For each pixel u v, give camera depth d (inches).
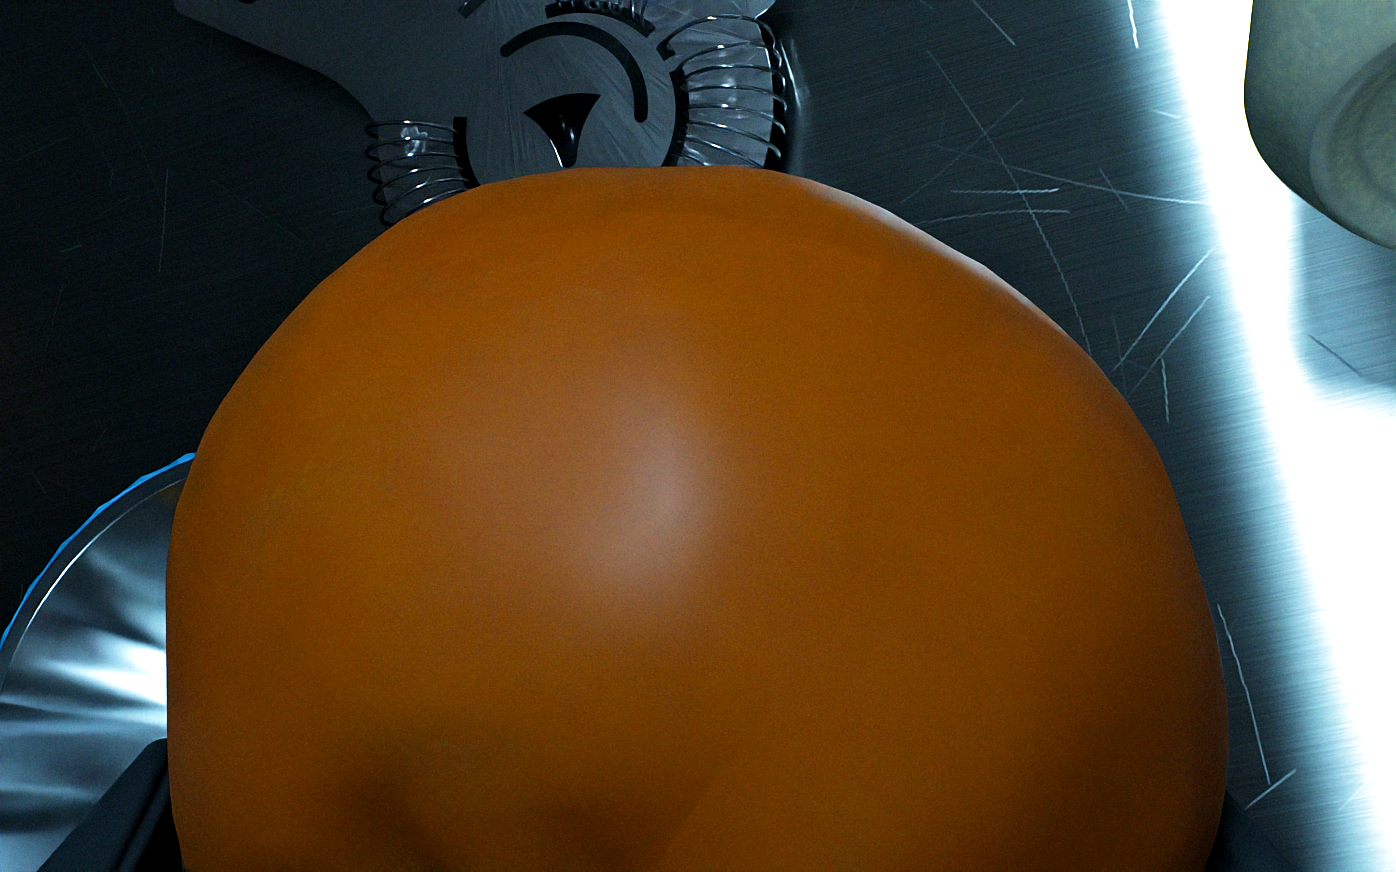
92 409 17.26
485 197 4.16
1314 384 14.02
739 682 3.36
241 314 16.90
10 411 17.54
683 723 3.37
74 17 17.88
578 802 3.44
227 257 17.02
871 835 3.40
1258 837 4.46
